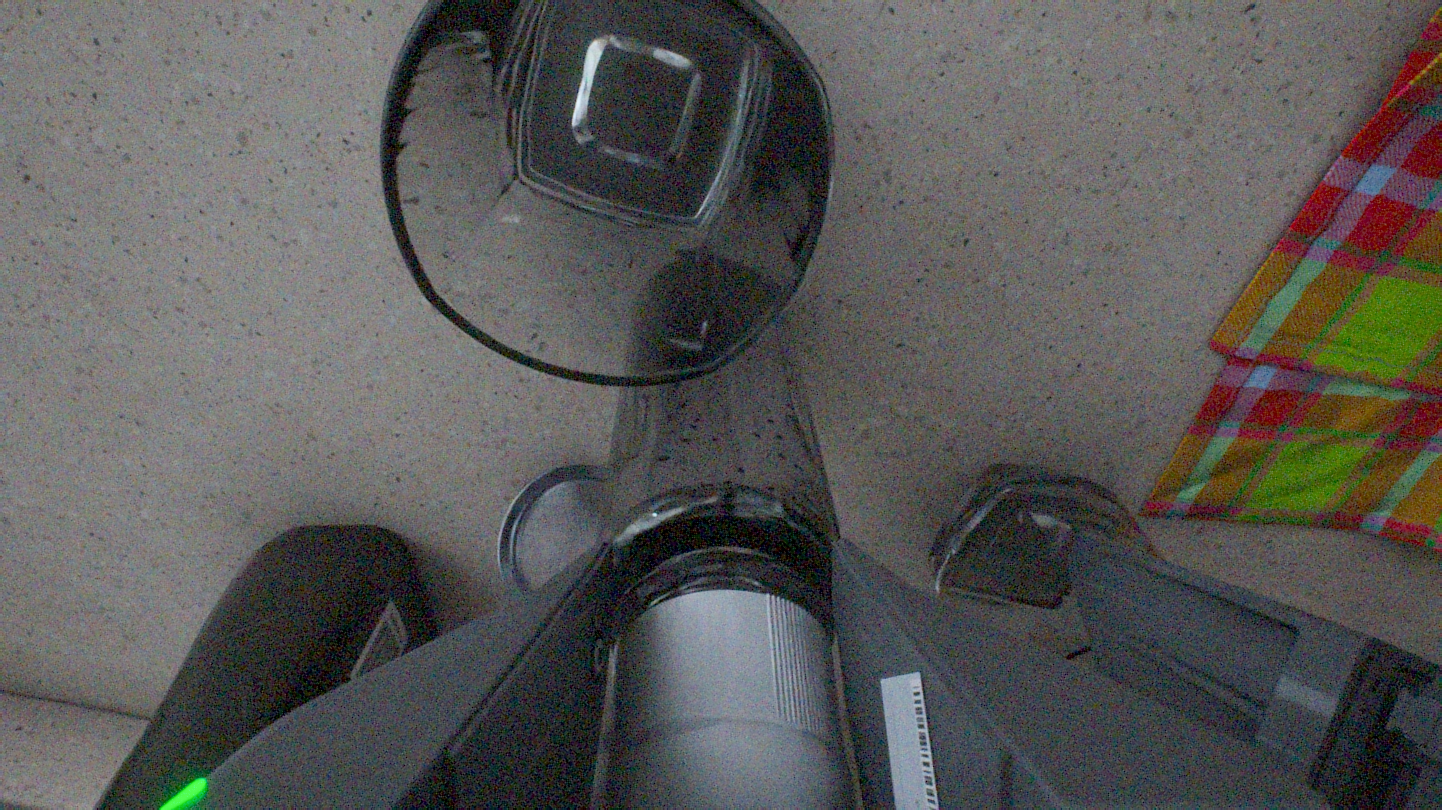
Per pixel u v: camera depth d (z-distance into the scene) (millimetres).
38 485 280
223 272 229
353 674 250
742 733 98
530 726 80
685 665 109
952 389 257
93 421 262
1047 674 72
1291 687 141
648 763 99
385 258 227
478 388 255
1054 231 224
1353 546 305
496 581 312
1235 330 242
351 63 195
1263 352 247
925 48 194
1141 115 204
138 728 365
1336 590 321
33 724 350
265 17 188
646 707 107
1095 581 207
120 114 201
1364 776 145
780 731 100
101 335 242
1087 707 66
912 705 81
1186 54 195
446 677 74
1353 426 266
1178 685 176
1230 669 167
